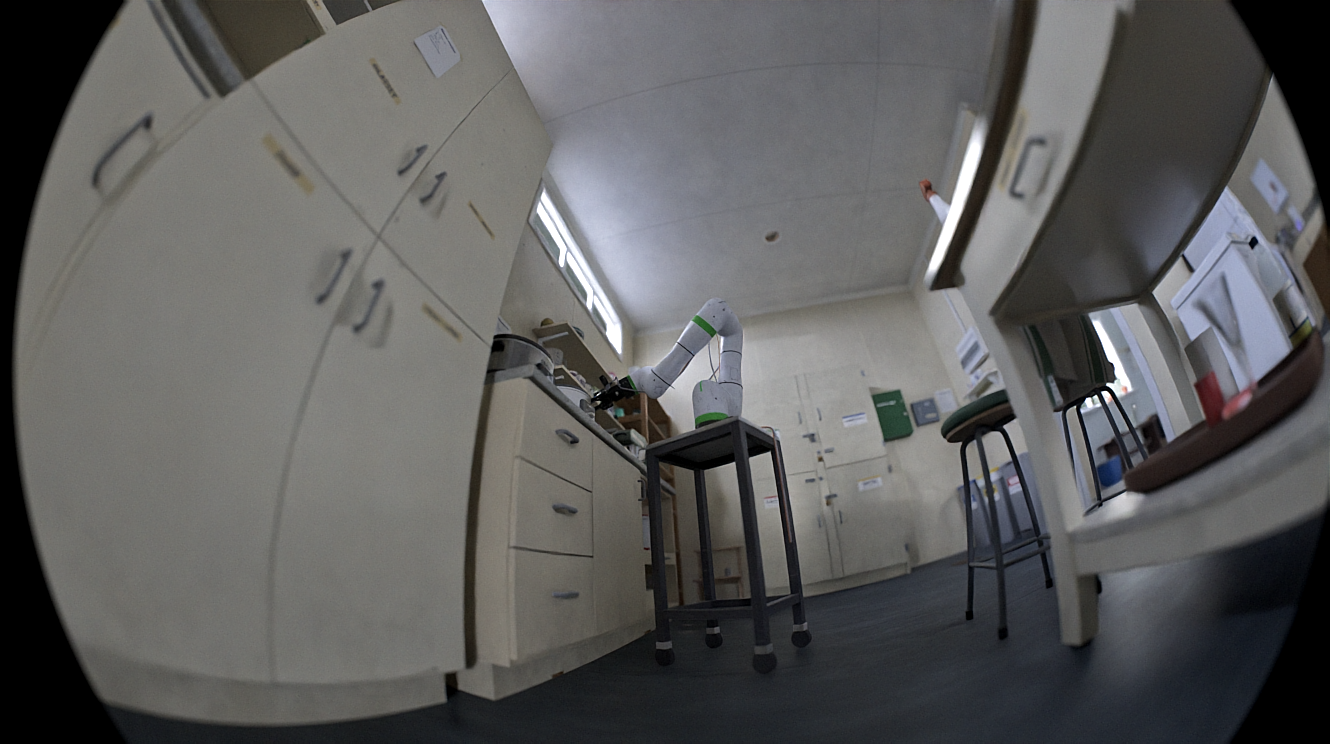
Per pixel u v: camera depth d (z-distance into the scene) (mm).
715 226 3171
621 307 4040
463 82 829
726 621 1869
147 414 120
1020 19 216
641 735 489
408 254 663
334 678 278
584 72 1891
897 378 3498
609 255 3381
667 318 4286
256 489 277
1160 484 230
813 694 601
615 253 3366
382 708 365
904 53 1687
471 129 894
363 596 406
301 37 367
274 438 327
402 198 646
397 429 589
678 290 3885
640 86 2028
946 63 1668
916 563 2641
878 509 2592
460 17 751
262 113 250
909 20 1455
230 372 262
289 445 352
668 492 2446
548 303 2431
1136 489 279
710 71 1956
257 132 253
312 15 335
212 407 227
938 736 279
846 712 469
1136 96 139
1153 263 403
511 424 942
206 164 176
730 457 1511
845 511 2656
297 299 389
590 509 1235
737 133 2384
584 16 1550
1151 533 194
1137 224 327
